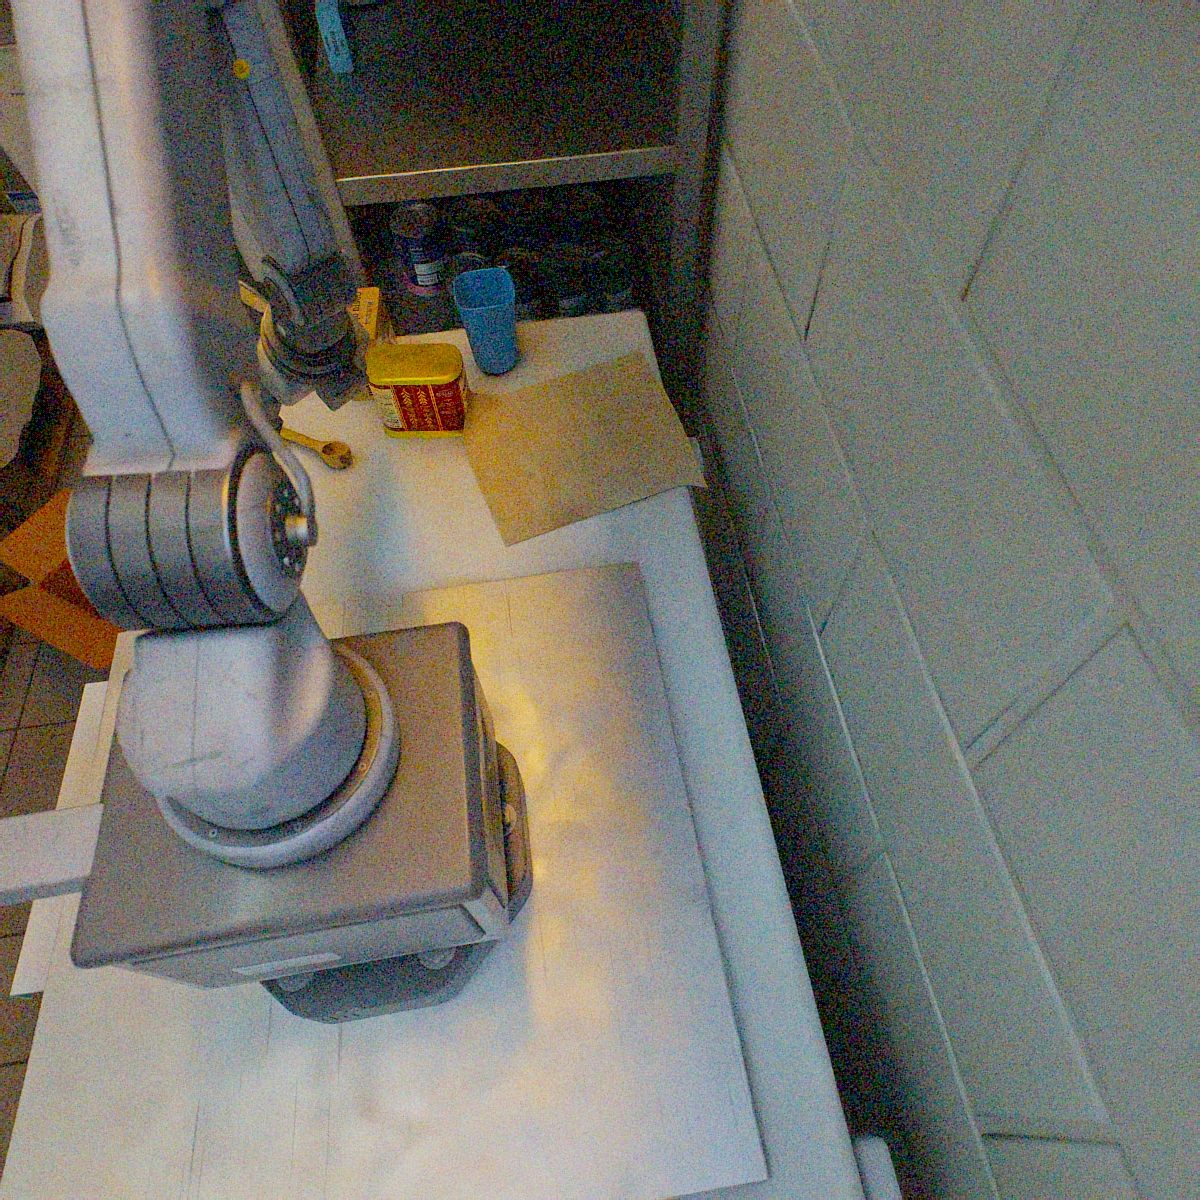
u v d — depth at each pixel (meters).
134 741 0.357
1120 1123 0.430
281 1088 0.559
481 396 0.907
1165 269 0.323
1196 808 0.344
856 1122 0.928
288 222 0.487
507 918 0.534
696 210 0.995
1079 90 0.359
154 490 0.330
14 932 1.461
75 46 0.307
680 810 0.650
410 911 0.420
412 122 0.967
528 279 1.281
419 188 0.930
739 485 1.068
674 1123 0.542
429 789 0.443
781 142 0.742
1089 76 0.353
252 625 0.372
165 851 0.430
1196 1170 0.379
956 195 0.464
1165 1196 0.404
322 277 0.534
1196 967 0.358
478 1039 0.570
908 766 0.633
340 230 0.956
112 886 0.421
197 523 0.327
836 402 0.684
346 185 0.917
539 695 0.706
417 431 0.888
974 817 0.537
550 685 0.711
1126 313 0.345
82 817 0.442
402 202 1.417
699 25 0.828
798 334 0.767
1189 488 0.324
